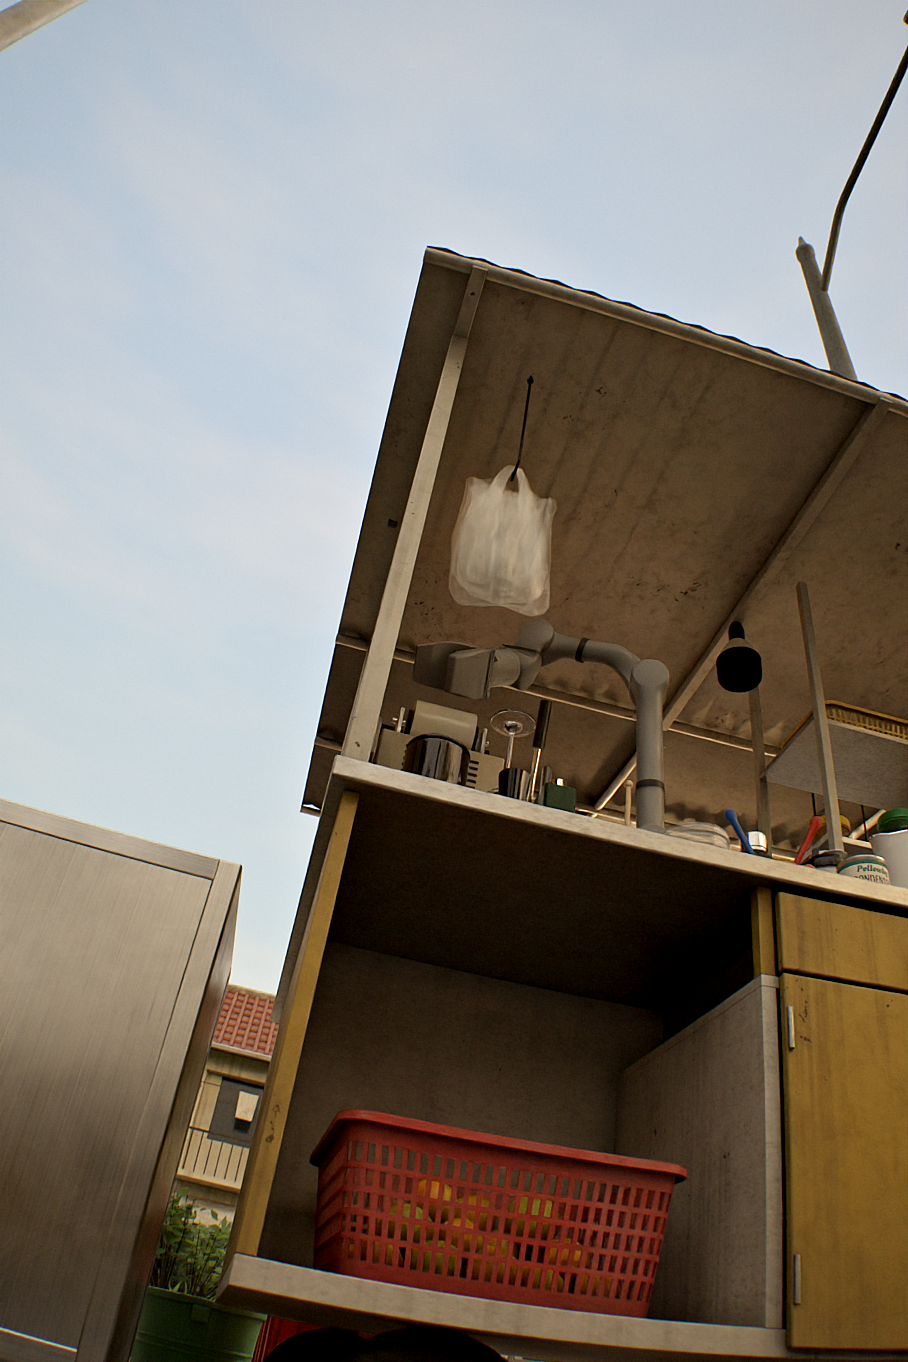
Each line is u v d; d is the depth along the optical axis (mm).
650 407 1881
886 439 1840
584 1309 871
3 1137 1137
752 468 1952
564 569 2247
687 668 2453
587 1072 1439
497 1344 1068
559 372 1857
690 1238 1046
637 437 1941
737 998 1134
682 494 2036
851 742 1923
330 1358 1363
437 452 1544
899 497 1953
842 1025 1053
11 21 988
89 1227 1095
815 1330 822
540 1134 1360
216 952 1377
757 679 2132
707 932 1288
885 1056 1038
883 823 1843
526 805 1141
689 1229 1056
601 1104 1410
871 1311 842
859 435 1809
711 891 1198
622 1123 1366
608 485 2040
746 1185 967
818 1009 1061
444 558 2273
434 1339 823
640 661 1666
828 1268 866
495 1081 1399
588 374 1845
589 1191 1319
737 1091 1059
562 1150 946
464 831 1163
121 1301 1048
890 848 1462
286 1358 1365
